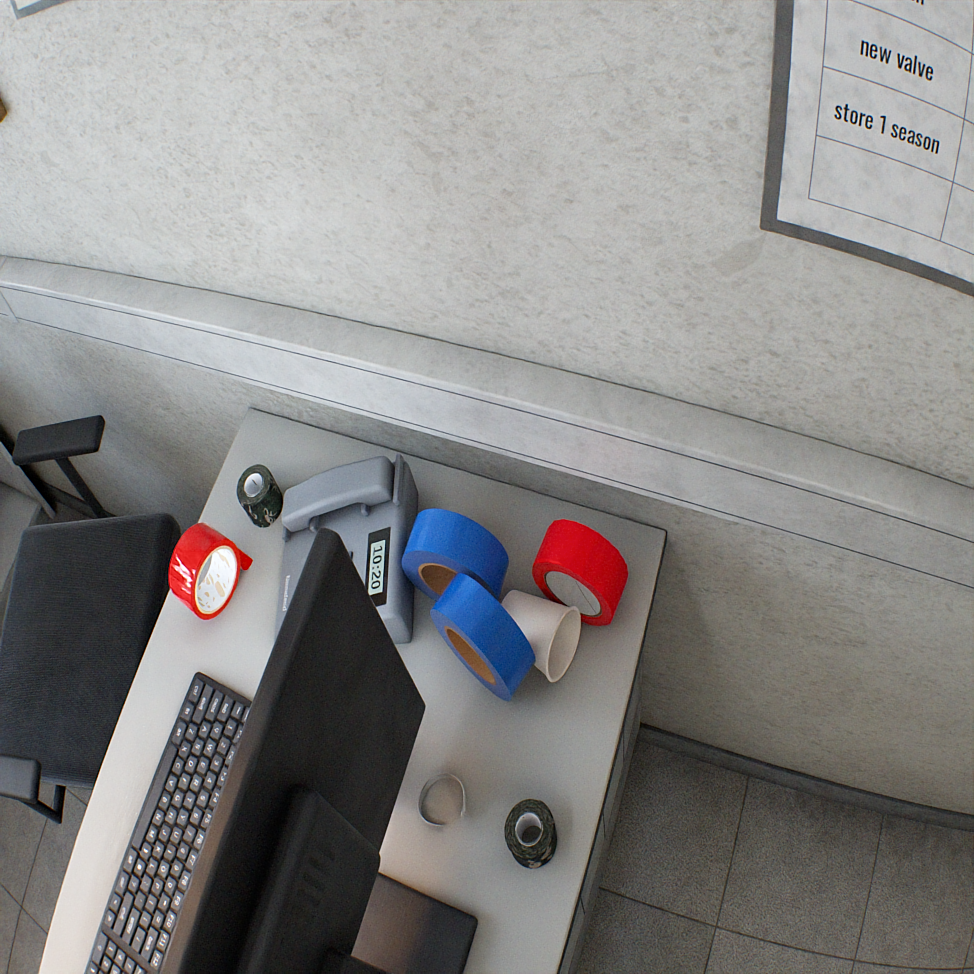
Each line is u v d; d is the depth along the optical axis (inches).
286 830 23.91
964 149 19.54
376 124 29.94
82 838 39.96
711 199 26.43
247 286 41.40
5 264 49.36
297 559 44.22
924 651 40.66
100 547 60.88
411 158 30.60
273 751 23.30
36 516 86.30
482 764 38.68
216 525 47.55
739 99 23.13
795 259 26.63
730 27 21.45
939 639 39.19
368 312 39.04
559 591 40.78
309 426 49.50
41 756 53.50
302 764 25.22
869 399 29.67
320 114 30.56
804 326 28.63
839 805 61.06
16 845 71.35
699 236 27.83
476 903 35.76
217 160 34.81
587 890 51.46
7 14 31.05
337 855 26.26
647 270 30.08
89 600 58.85
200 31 29.19
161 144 35.31
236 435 50.30
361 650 28.18
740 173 25.14
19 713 55.44
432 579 41.51
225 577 45.13
